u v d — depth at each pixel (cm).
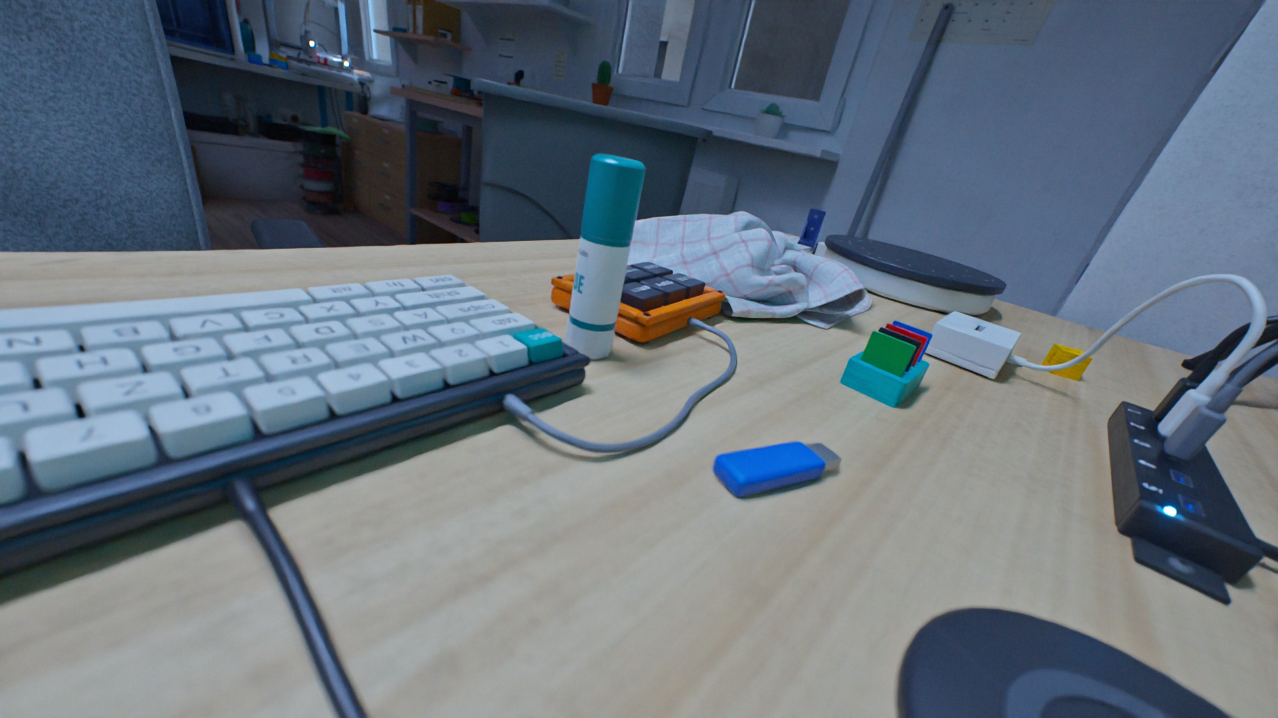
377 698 10.0
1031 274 132.2
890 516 18.7
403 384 16.7
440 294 23.6
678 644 12.3
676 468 18.8
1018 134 128.2
